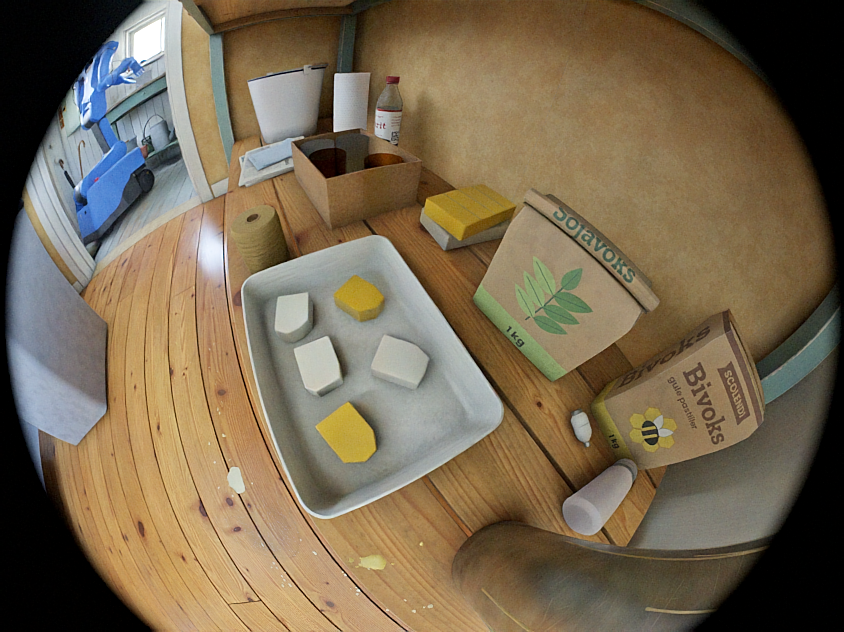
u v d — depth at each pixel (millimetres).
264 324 248
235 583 154
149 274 493
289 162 470
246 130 644
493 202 376
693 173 153
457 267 356
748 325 130
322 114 802
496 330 304
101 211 408
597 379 284
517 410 249
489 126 422
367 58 575
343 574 244
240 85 465
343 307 271
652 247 269
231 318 488
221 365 421
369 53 551
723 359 91
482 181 522
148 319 415
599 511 138
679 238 220
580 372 290
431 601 117
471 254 378
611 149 253
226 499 270
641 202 255
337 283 303
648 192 237
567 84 240
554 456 220
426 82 472
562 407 255
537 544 104
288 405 208
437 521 173
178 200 743
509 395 257
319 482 172
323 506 142
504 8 191
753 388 57
